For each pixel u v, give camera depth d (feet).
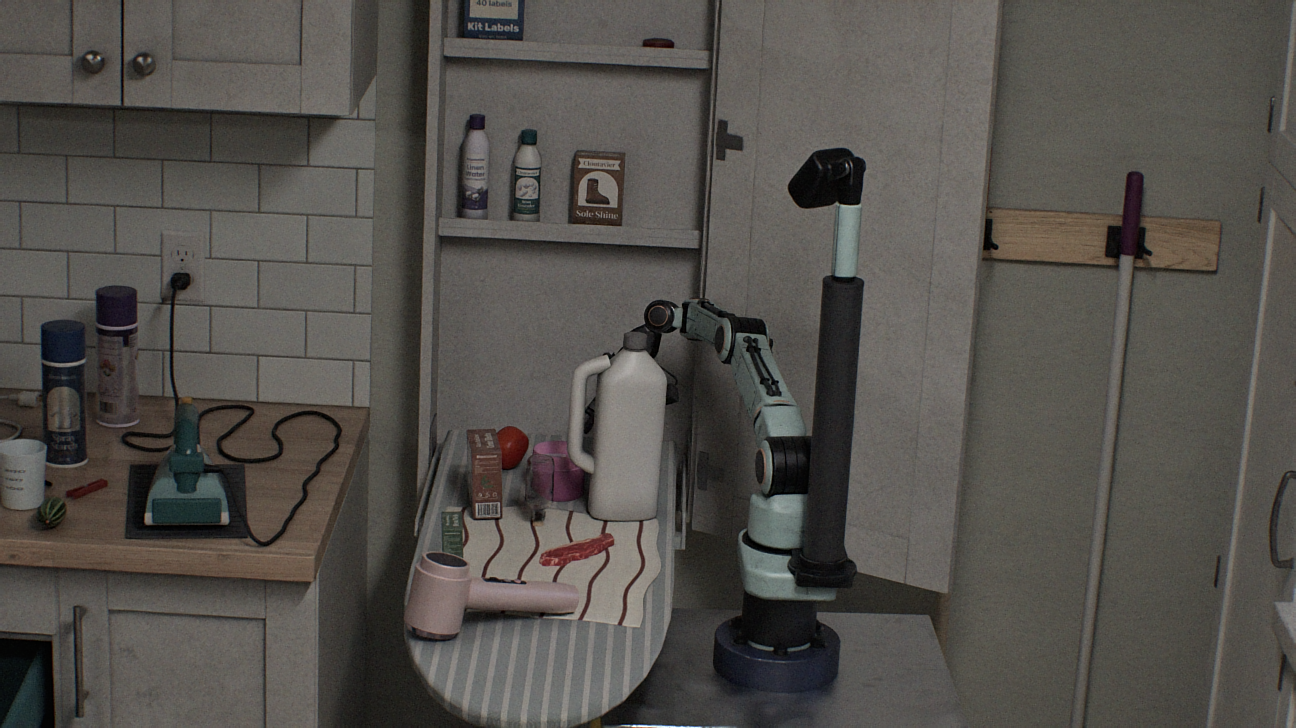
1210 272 13.708
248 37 12.371
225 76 12.403
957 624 14.320
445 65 13.353
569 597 11.435
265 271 13.780
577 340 13.844
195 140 13.578
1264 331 13.059
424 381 13.520
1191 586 14.231
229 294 13.820
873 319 12.787
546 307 13.795
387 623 14.383
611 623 11.432
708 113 13.473
